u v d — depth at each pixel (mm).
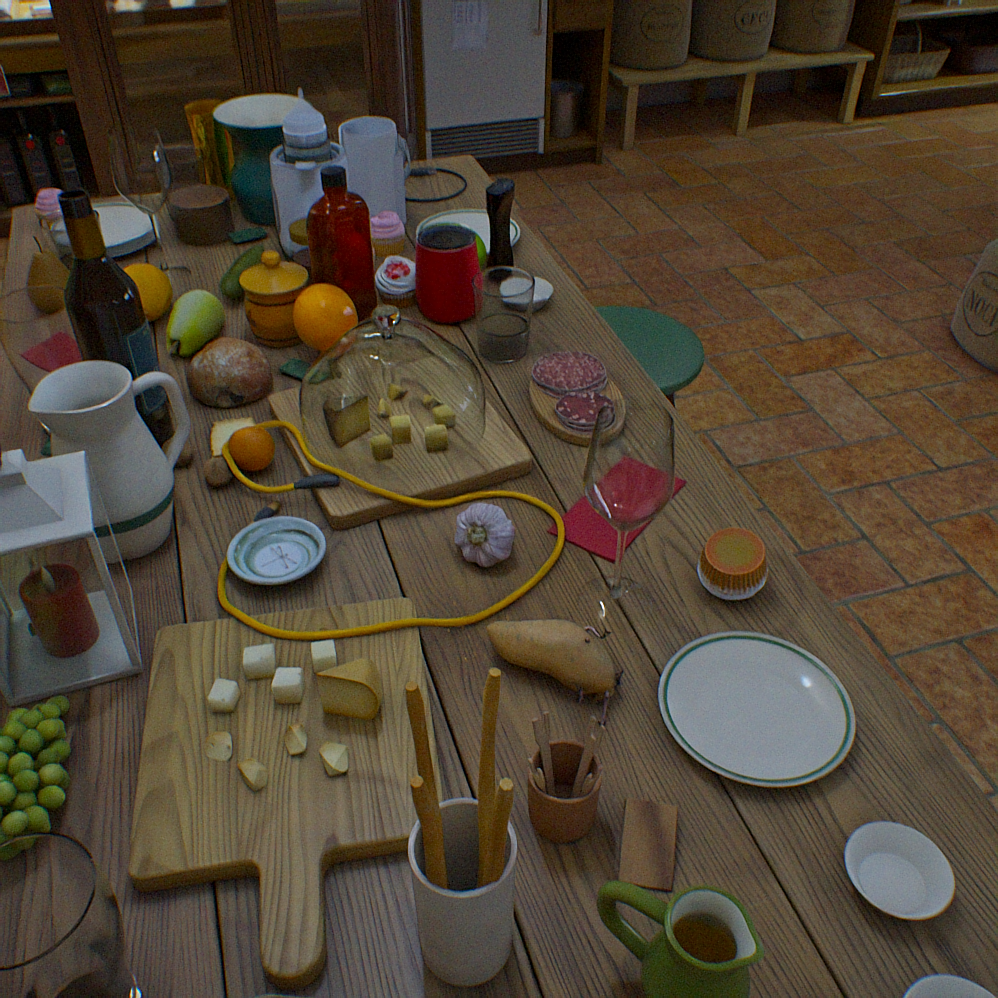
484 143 3619
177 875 715
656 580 972
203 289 1430
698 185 3638
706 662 880
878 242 3271
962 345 2740
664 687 850
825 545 2137
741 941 603
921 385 2615
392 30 2774
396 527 1032
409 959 686
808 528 2177
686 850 749
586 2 3376
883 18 3925
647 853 736
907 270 3117
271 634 883
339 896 721
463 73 3413
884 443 2418
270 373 1215
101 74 2974
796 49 3960
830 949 691
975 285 2642
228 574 978
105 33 2902
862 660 894
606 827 764
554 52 3957
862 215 3433
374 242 1494
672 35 3715
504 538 959
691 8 3749
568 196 3557
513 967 682
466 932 619
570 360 1236
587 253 3207
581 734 831
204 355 1185
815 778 779
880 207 3484
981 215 3434
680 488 1079
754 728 830
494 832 547
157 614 937
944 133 4046
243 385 1184
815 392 2588
